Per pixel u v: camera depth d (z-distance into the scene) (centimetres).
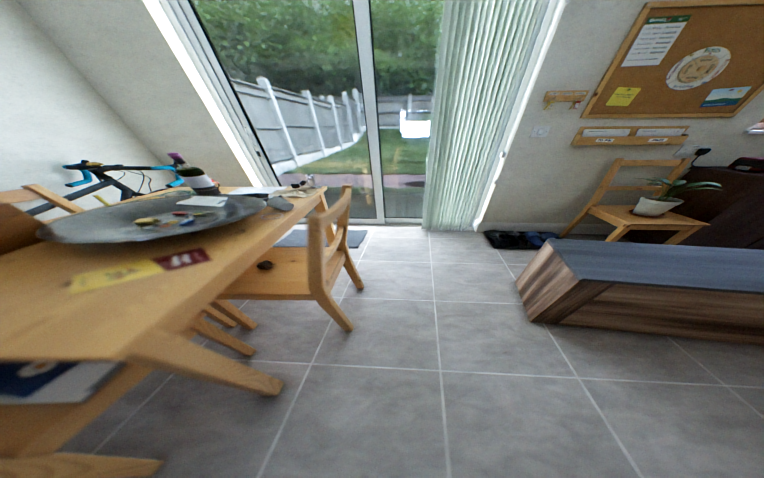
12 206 58.0
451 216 186.0
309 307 115.5
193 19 111.2
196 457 62.6
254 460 61.9
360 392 77.8
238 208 76.9
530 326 103.5
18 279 46.6
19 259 54.0
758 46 100.0
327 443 65.2
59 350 31.4
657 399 75.3
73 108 120.7
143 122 141.4
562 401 74.9
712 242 148.2
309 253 57.2
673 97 116.1
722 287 70.6
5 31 99.8
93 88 127.6
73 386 47.1
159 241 62.5
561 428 68.1
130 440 66.1
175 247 59.2
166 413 72.4
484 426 68.7
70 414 43.1
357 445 64.7
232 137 152.2
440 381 81.1
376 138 151.9
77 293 42.5
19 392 45.5
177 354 42.1
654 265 82.2
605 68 109.3
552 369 84.9
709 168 134.7
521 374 83.2
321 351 92.4
